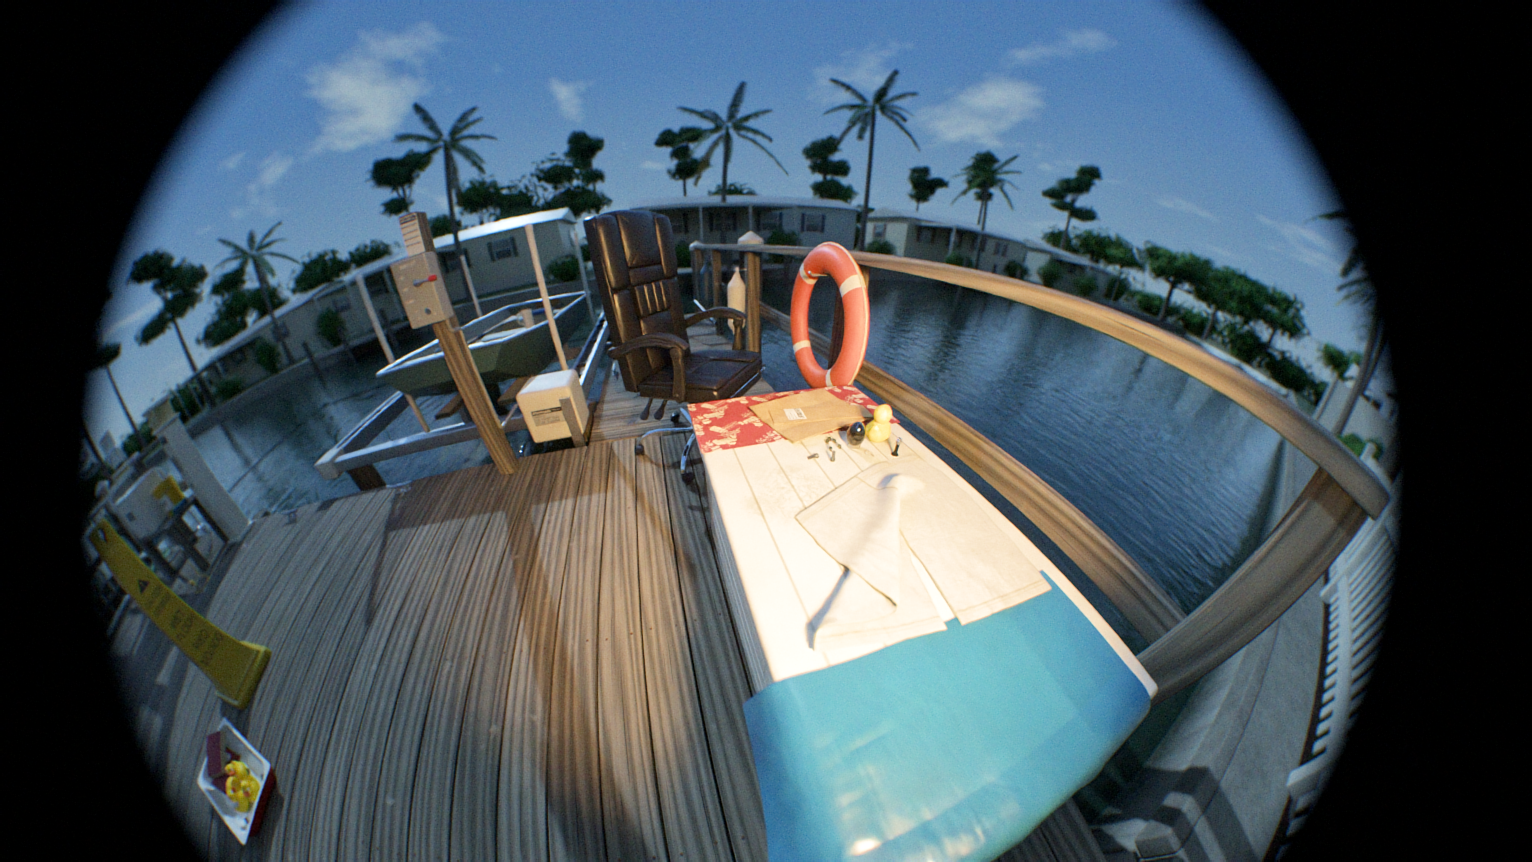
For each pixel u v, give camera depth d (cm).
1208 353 24.6
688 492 151.4
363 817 42.4
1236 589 21.4
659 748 72.5
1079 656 34.6
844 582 47.0
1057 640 37.2
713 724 77.5
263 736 44.3
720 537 96.4
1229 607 22.1
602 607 105.4
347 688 70.3
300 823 31.1
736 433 83.8
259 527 126.0
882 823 24.6
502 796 58.6
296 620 84.3
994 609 42.1
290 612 86.3
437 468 271.3
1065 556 174.1
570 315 319.6
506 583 111.6
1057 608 41.2
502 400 213.0
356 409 434.1
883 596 45.3
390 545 123.7
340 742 56.1
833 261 98.4
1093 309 38.0
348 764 52.1
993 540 52.6
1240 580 21.0
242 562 100.8
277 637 75.4
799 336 138.9
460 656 87.6
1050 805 21.9
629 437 192.6
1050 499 61.9
